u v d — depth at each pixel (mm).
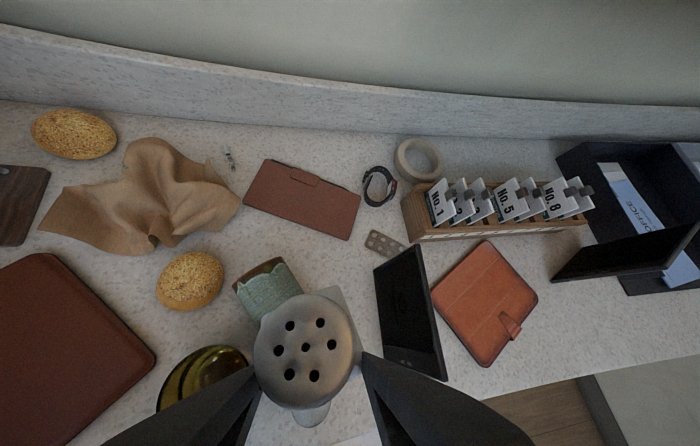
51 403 287
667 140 810
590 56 522
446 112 527
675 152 681
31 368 293
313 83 422
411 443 95
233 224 406
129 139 414
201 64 378
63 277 326
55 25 354
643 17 470
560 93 601
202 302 340
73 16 346
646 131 739
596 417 1399
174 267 335
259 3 349
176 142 431
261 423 330
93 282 339
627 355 507
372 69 459
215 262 359
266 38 388
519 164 632
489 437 62
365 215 473
